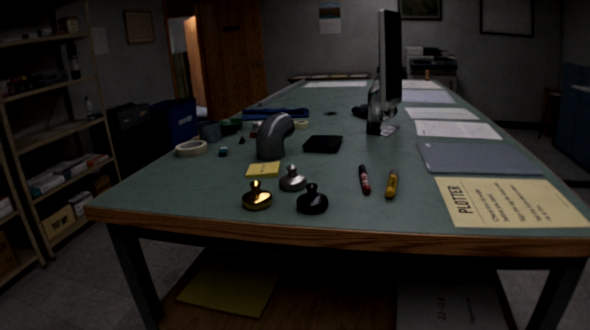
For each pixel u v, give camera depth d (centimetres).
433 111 130.3
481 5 365.0
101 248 218.3
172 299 97.4
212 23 466.0
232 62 482.8
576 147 278.7
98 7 278.6
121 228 74.6
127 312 158.6
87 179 262.4
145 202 70.2
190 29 689.1
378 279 98.7
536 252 45.2
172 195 72.5
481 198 58.4
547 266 49.5
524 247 45.6
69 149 266.1
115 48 310.0
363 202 62.1
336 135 100.6
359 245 54.2
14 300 163.7
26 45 182.0
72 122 249.9
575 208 49.9
